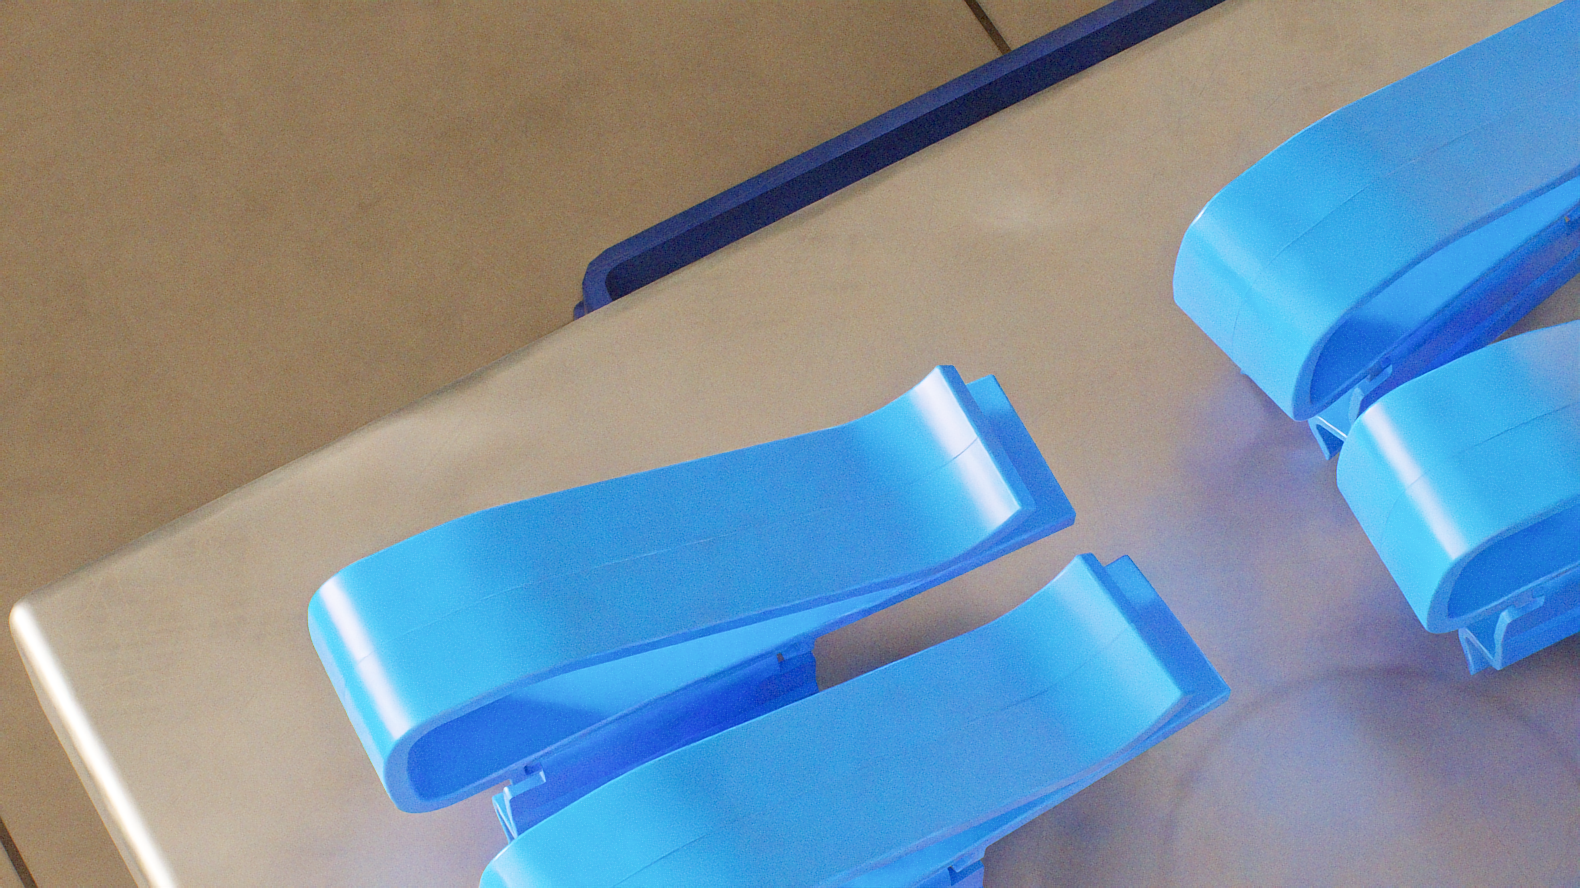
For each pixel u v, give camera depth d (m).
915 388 0.652
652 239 1.472
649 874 0.590
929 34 1.770
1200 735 0.675
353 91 1.756
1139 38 1.536
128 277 1.715
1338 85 0.730
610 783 0.596
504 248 1.722
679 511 0.630
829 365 0.705
